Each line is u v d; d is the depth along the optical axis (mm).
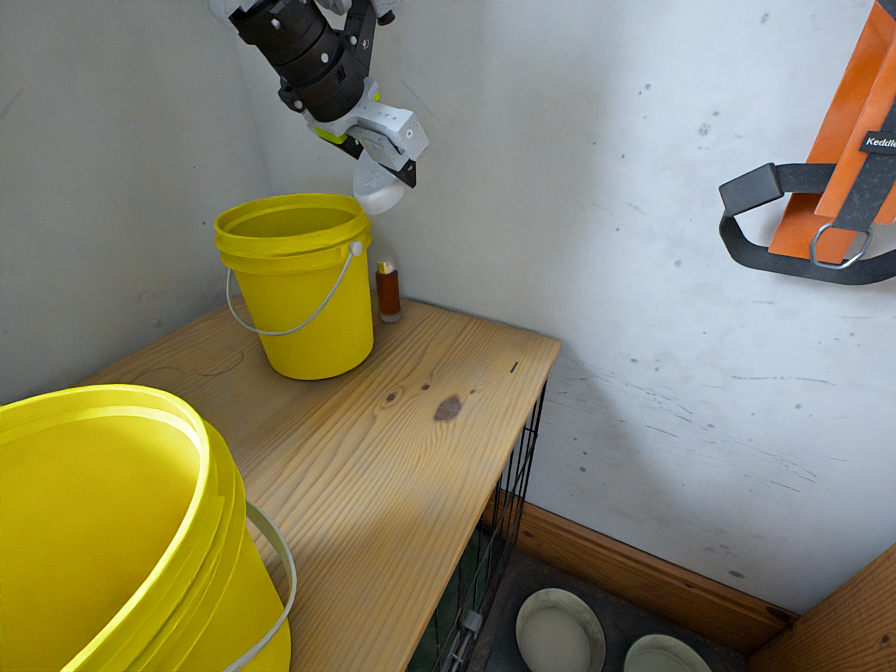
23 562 222
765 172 329
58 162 459
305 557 334
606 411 648
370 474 403
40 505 223
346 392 504
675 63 387
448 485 393
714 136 403
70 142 464
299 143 653
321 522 360
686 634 812
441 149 547
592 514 795
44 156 446
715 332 504
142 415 218
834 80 341
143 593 129
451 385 515
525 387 512
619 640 800
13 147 421
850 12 316
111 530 258
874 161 284
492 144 512
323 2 297
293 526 357
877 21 285
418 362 554
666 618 829
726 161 409
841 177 298
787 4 331
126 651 126
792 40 341
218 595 162
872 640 490
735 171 410
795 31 337
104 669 122
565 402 677
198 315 674
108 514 252
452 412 476
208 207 640
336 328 486
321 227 553
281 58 292
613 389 620
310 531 353
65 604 247
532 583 894
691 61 381
